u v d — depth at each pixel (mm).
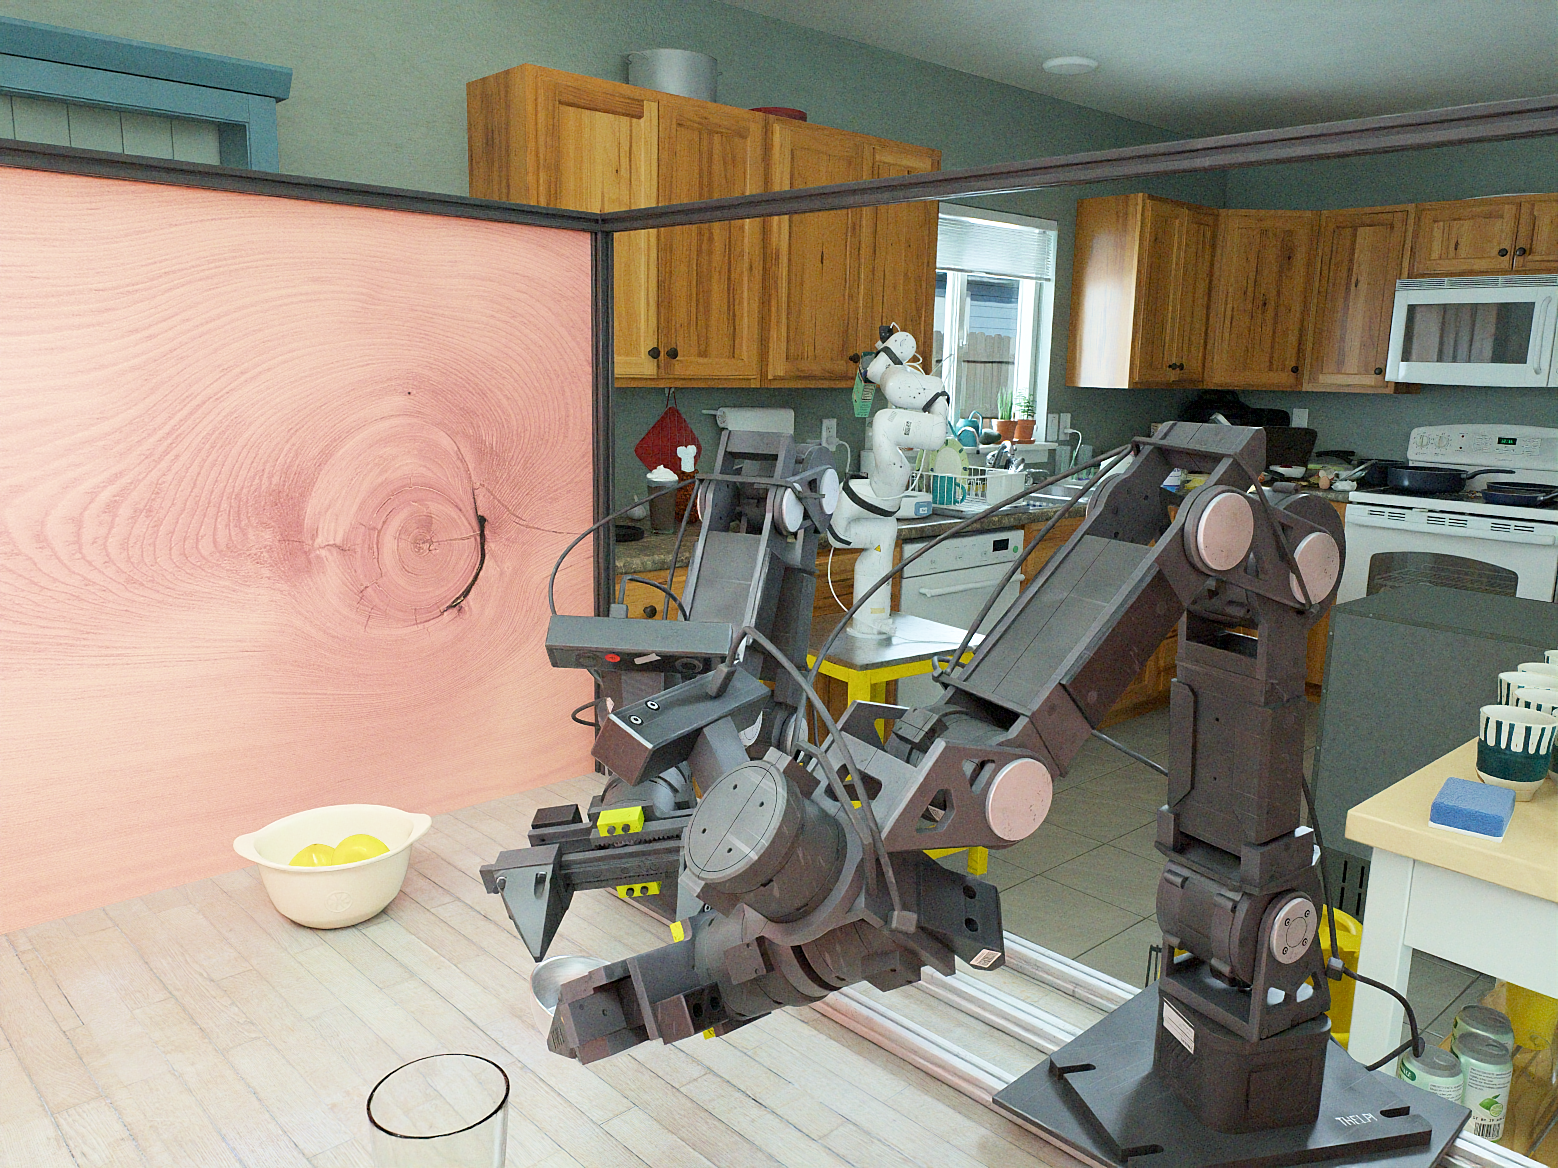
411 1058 853
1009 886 3164
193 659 1096
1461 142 708
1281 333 5067
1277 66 4065
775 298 3381
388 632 1230
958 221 4383
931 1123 793
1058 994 960
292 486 1137
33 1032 875
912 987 966
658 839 781
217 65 2286
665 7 3355
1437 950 1315
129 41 2176
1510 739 1349
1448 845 1255
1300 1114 742
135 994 929
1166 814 742
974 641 2898
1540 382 4337
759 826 515
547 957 1001
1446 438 4897
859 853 536
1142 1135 730
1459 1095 1367
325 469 1157
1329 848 2979
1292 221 4972
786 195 1101
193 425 1066
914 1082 838
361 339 1162
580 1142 766
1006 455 4738
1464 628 2682
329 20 2747
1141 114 4881
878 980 553
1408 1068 1385
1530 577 4228
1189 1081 755
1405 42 3735
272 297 1097
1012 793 564
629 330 3066
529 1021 904
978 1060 832
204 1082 820
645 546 2989
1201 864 719
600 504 1375
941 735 592
